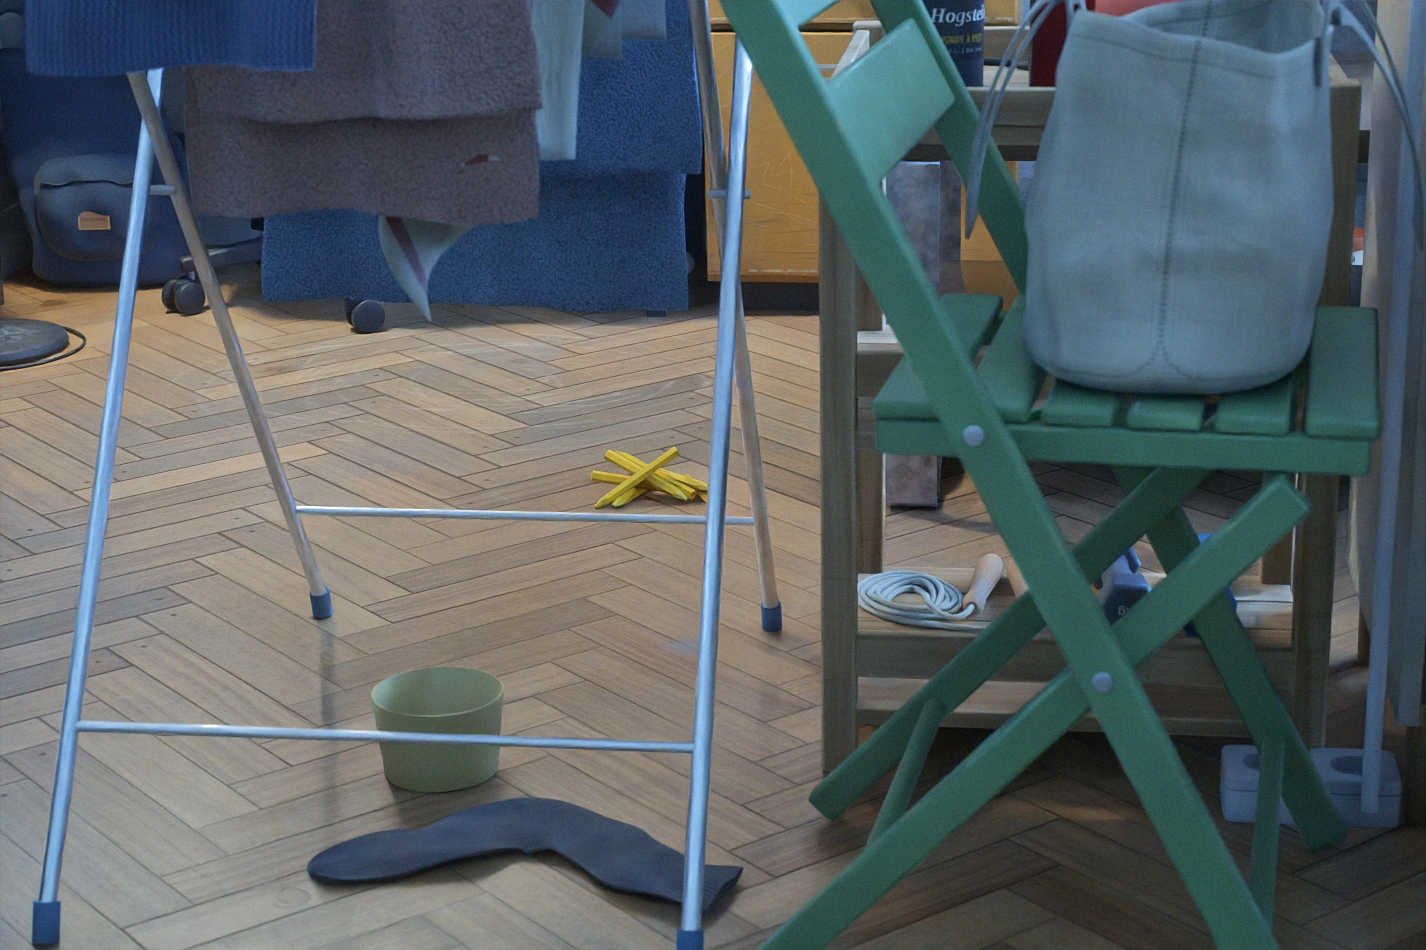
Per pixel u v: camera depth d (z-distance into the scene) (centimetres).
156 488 310.4
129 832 218.0
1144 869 208.0
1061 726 172.6
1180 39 159.8
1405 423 209.5
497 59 174.9
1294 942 195.7
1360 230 378.2
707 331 379.1
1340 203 206.8
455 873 209.5
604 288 231.2
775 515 296.4
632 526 293.5
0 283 401.8
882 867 178.7
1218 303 166.4
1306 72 163.5
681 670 251.0
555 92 186.9
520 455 320.8
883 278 163.9
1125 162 164.4
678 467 314.8
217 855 213.5
